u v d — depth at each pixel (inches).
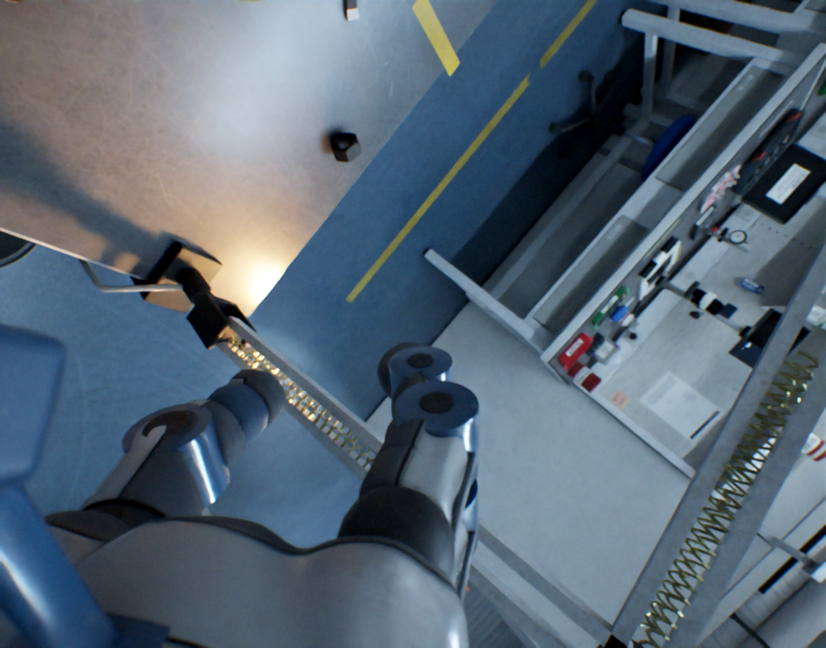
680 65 103.35
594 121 88.91
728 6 71.95
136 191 14.99
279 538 3.47
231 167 16.62
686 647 8.05
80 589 2.23
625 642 8.46
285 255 20.99
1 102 11.54
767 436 8.19
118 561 2.95
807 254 82.02
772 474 8.12
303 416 13.22
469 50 63.11
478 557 96.20
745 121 66.83
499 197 92.42
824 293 76.04
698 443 83.74
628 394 89.48
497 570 93.86
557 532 90.59
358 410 111.22
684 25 74.45
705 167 67.59
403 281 88.56
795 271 82.19
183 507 4.70
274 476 104.00
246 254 19.51
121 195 14.77
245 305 21.30
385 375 5.79
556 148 95.10
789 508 75.75
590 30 77.93
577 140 93.01
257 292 21.28
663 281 80.37
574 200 101.82
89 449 63.13
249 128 16.16
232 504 99.33
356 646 2.58
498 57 67.61
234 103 15.29
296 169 18.49
